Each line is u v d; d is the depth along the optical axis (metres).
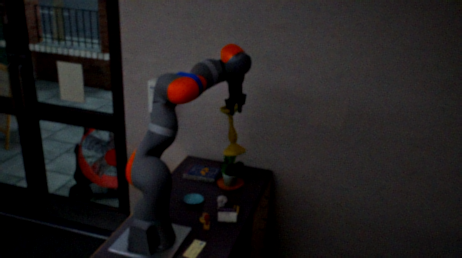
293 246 3.300
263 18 2.772
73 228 3.915
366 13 2.593
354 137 2.875
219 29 2.877
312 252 3.272
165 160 3.353
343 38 2.679
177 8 2.907
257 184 2.911
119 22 3.115
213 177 2.909
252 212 2.659
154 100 2.149
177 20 2.936
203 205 2.653
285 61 2.828
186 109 3.150
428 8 2.493
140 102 3.237
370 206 3.013
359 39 2.655
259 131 3.050
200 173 2.950
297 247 3.293
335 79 2.779
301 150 3.012
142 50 3.085
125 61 3.153
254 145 3.098
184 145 3.259
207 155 3.234
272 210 3.242
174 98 2.081
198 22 2.900
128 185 3.601
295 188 3.126
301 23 2.717
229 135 2.584
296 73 2.835
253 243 2.815
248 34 2.834
